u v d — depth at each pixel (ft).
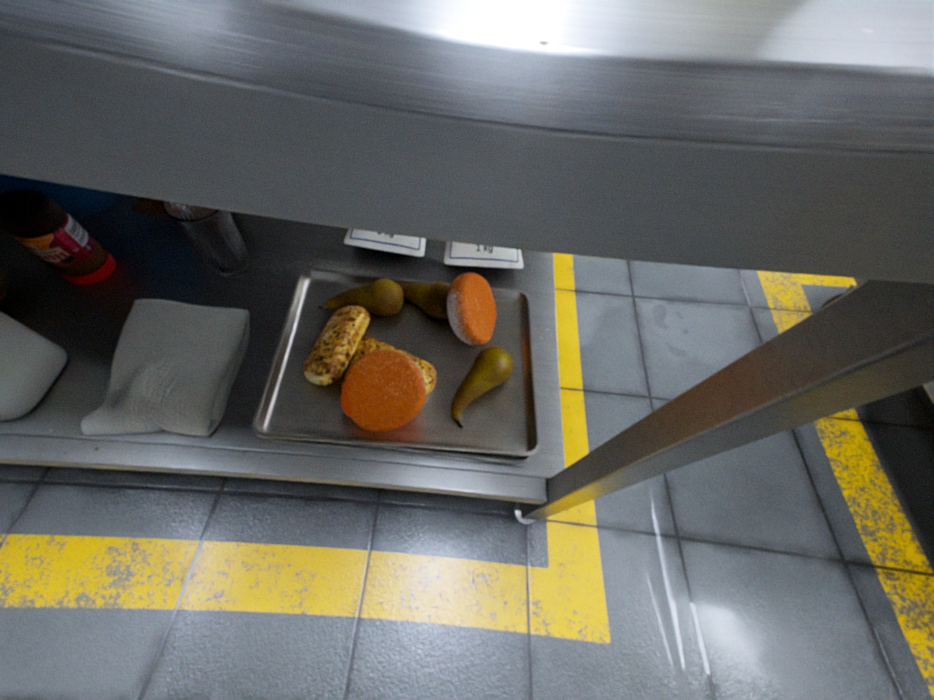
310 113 0.268
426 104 0.255
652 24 0.242
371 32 0.227
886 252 0.336
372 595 2.373
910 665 2.469
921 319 0.579
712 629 2.446
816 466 2.958
